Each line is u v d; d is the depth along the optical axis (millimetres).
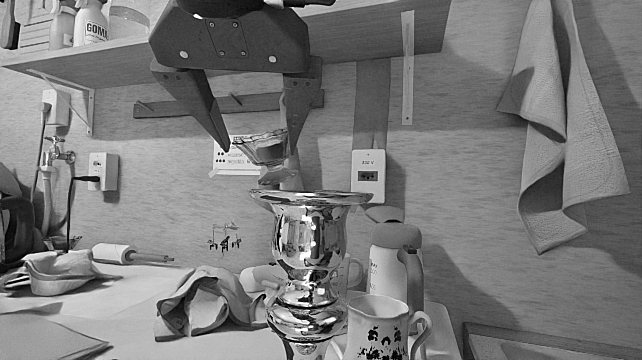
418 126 636
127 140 900
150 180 864
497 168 584
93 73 808
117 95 921
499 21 595
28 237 743
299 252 105
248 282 598
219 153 789
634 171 518
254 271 605
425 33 550
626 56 529
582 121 445
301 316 105
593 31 545
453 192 608
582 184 432
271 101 727
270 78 755
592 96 440
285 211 108
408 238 452
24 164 1054
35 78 1052
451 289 600
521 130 575
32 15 1074
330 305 111
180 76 237
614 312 517
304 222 106
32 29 986
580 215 488
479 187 593
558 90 474
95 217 929
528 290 559
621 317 514
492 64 596
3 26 1019
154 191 858
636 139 519
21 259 795
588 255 533
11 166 1076
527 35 526
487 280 581
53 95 953
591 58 545
